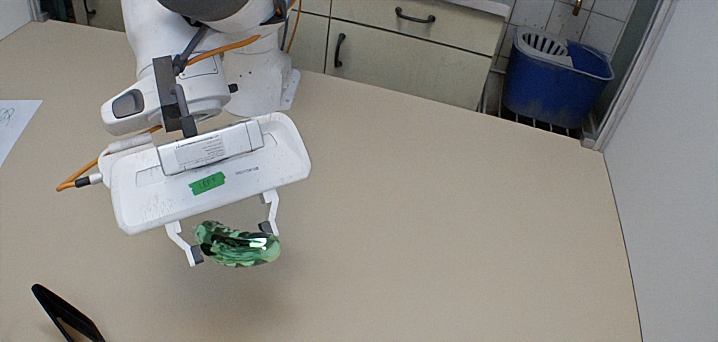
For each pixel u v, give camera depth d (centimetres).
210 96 41.9
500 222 80.5
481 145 97.1
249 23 40.8
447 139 97.2
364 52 142.6
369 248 72.8
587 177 93.5
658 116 77.4
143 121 43.0
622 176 88.0
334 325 61.7
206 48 42.8
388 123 98.9
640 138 83.4
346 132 94.7
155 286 62.1
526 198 86.1
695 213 59.0
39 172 75.0
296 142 46.3
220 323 59.5
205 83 41.7
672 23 77.0
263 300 63.2
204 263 66.5
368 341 60.4
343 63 147.1
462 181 87.6
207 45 43.0
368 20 135.5
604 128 97.2
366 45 140.9
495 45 128.9
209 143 37.3
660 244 66.9
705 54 63.7
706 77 62.6
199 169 42.9
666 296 60.8
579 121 158.9
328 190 81.5
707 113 60.9
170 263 65.5
